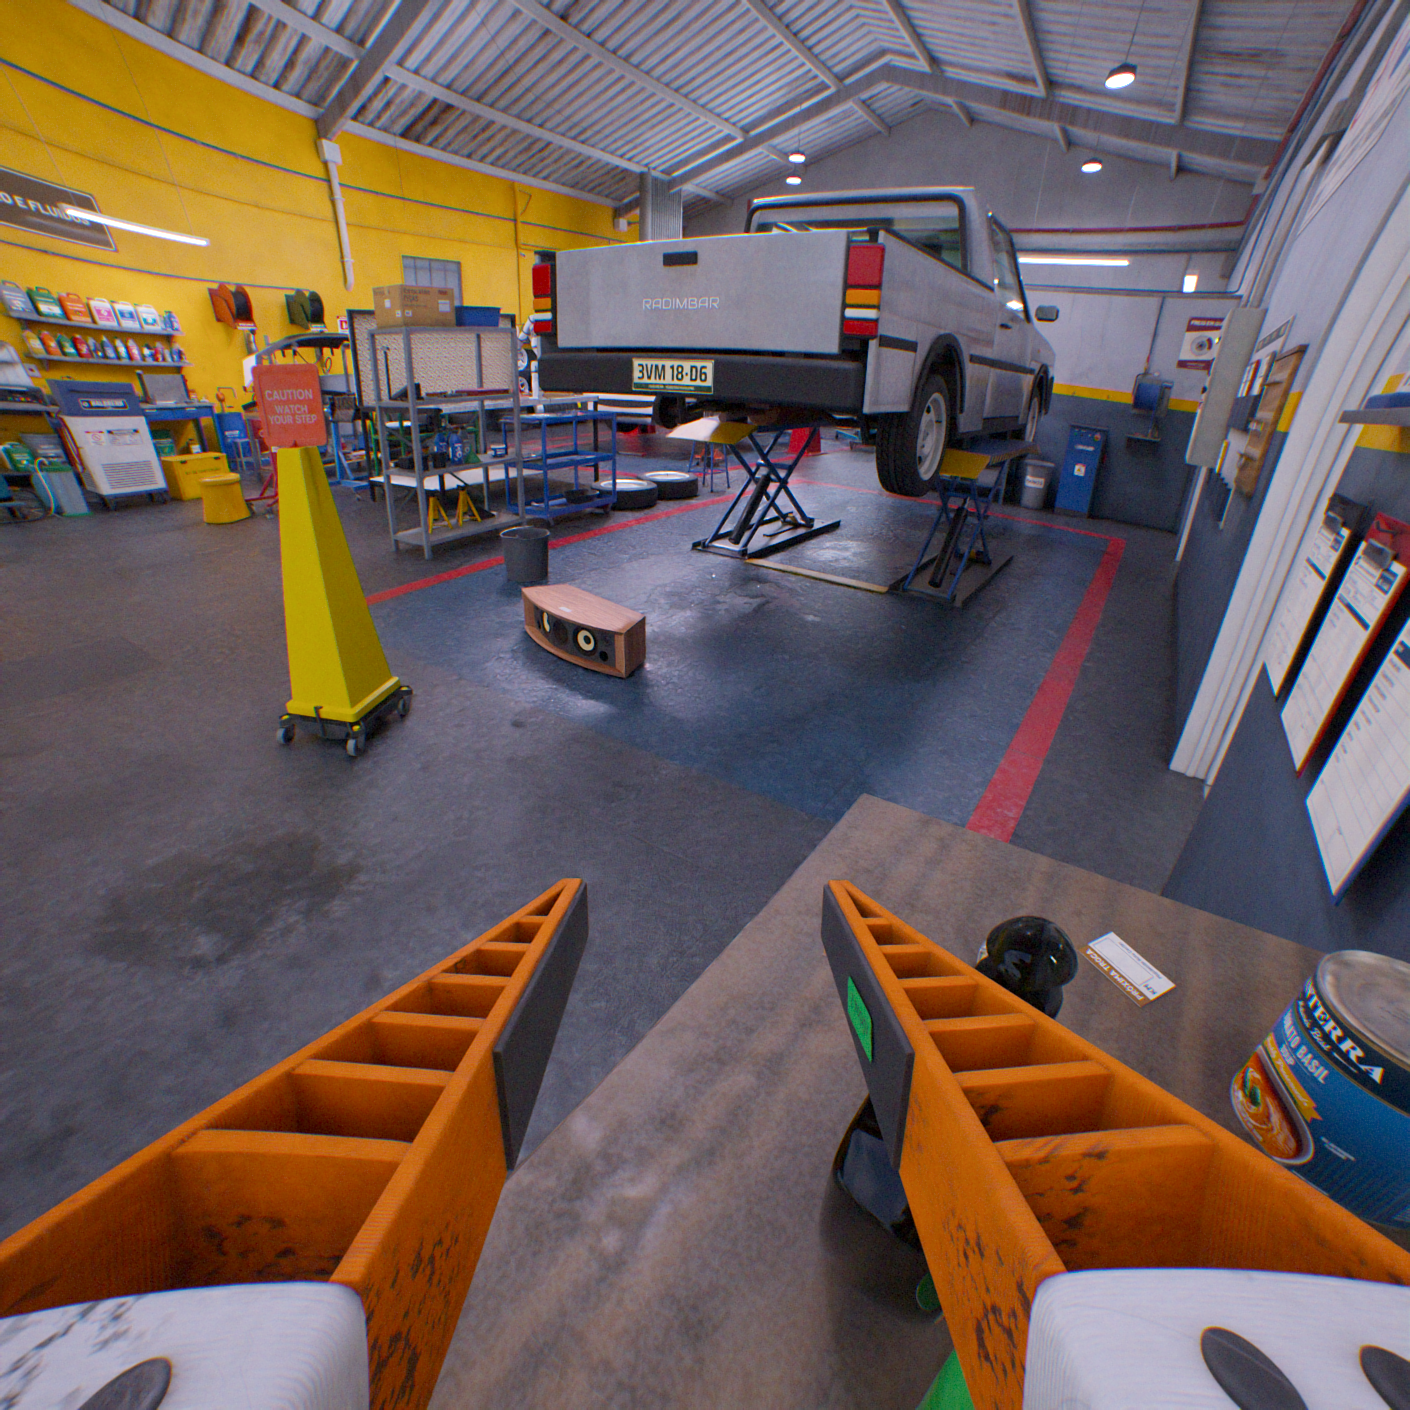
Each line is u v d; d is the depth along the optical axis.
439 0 6.799
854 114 11.228
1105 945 0.500
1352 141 2.692
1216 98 7.693
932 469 3.263
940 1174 0.066
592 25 7.927
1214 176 9.825
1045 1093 0.070
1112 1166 0.058
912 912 0.536
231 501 5.471
